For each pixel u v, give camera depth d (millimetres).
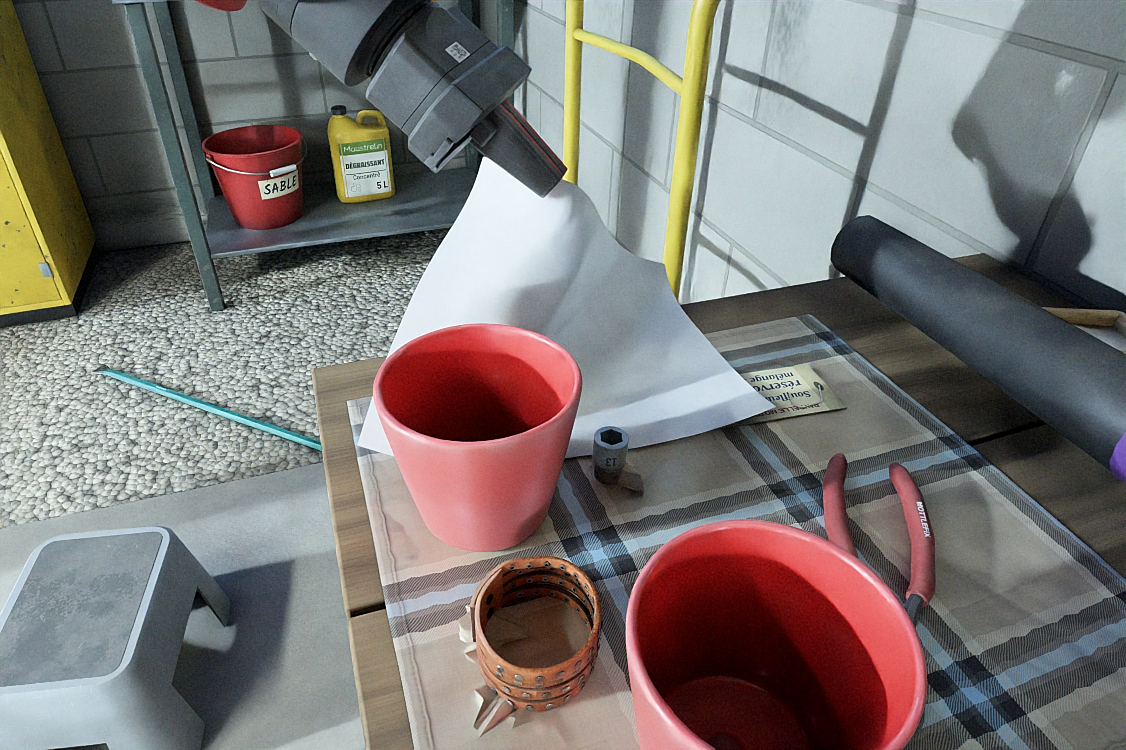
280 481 1548
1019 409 517
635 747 313
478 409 439
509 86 441
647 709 238
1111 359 429
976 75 707
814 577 293
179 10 2097
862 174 884
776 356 565
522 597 376
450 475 346
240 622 1259
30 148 1904
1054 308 580
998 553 405
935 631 363
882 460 468
